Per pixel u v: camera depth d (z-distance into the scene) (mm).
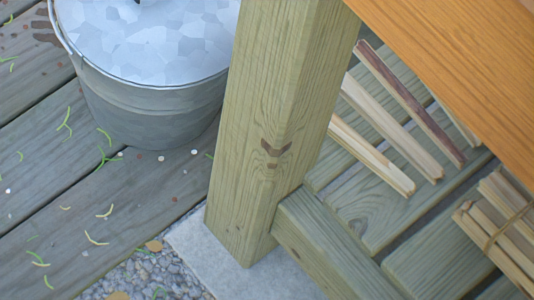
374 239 1655
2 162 1911
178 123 1832
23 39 2004
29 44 2001
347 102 1741
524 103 1085
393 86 1744
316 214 1689
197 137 1942
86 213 1880
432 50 1152
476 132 1168
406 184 1682
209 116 1882
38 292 1824
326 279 1700
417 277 1635
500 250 1591
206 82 1708
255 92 1494
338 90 1528
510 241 1572
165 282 1840
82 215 1878
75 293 1827
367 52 1765
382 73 1752
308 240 1677
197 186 1907
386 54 1777
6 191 1888
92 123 1945
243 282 1842
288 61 1386
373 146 1718
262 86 1470
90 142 1931
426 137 1723
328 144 1712
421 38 1156
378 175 1696
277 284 1843
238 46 1464
